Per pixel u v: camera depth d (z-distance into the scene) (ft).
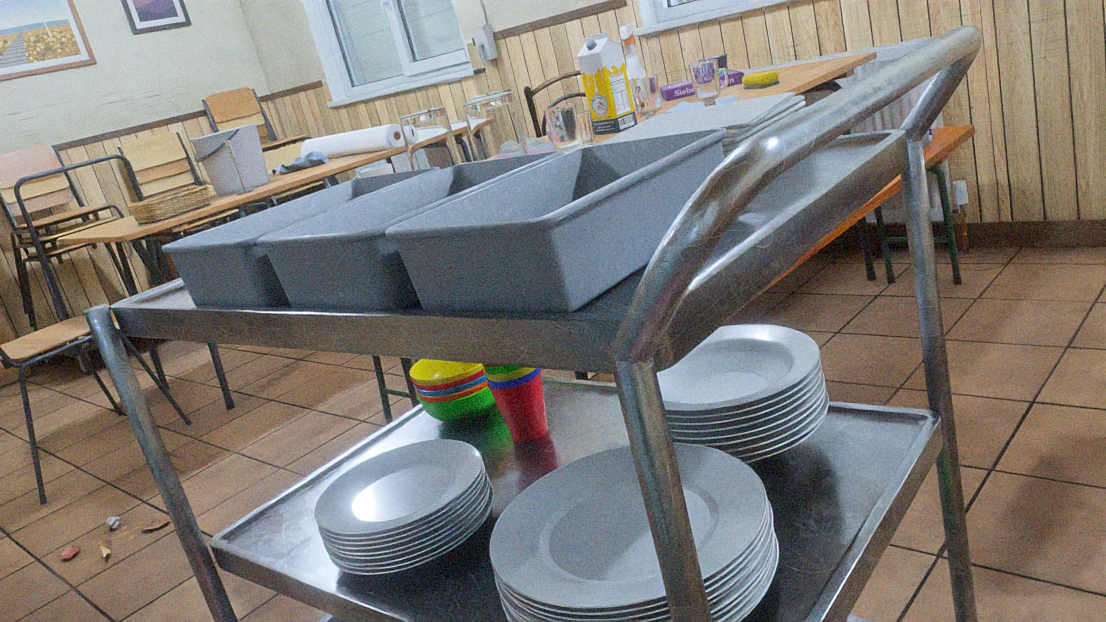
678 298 1.454
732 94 8.378
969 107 9.219
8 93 14.905
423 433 4.008
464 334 1.931
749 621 2.297
